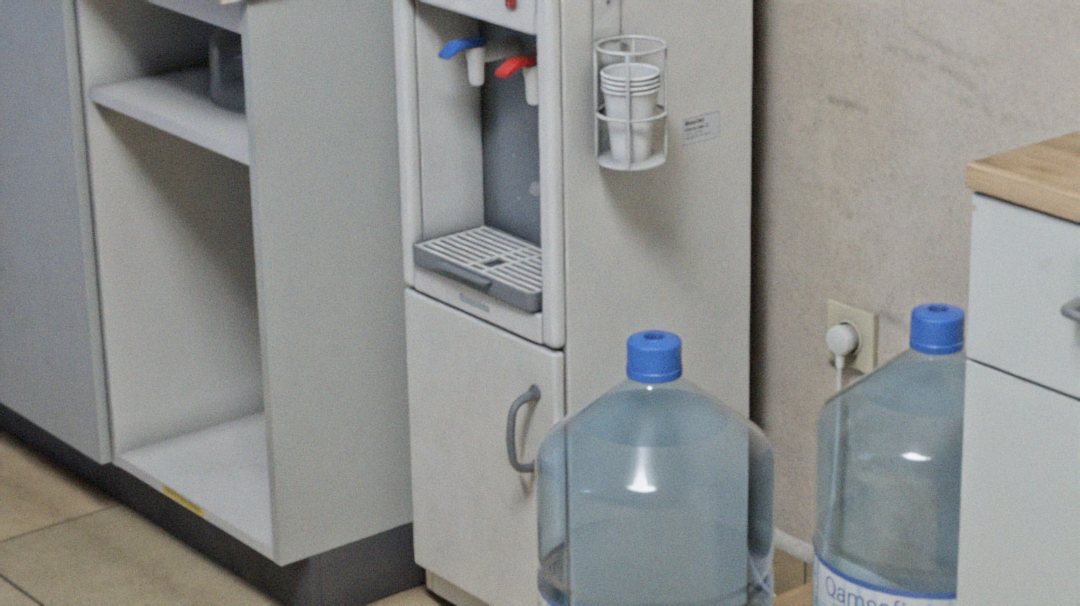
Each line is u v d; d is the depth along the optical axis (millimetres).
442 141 3356
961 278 3160
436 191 3372
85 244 3668
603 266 3188
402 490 3566
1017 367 2559
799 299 3402
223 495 3641
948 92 3105
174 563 3712
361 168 3378
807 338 3408
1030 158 2550
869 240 3272
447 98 3343
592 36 3080
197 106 3492
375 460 3522
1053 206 2465
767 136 3378
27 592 3635
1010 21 3001
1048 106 2985
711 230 3287
